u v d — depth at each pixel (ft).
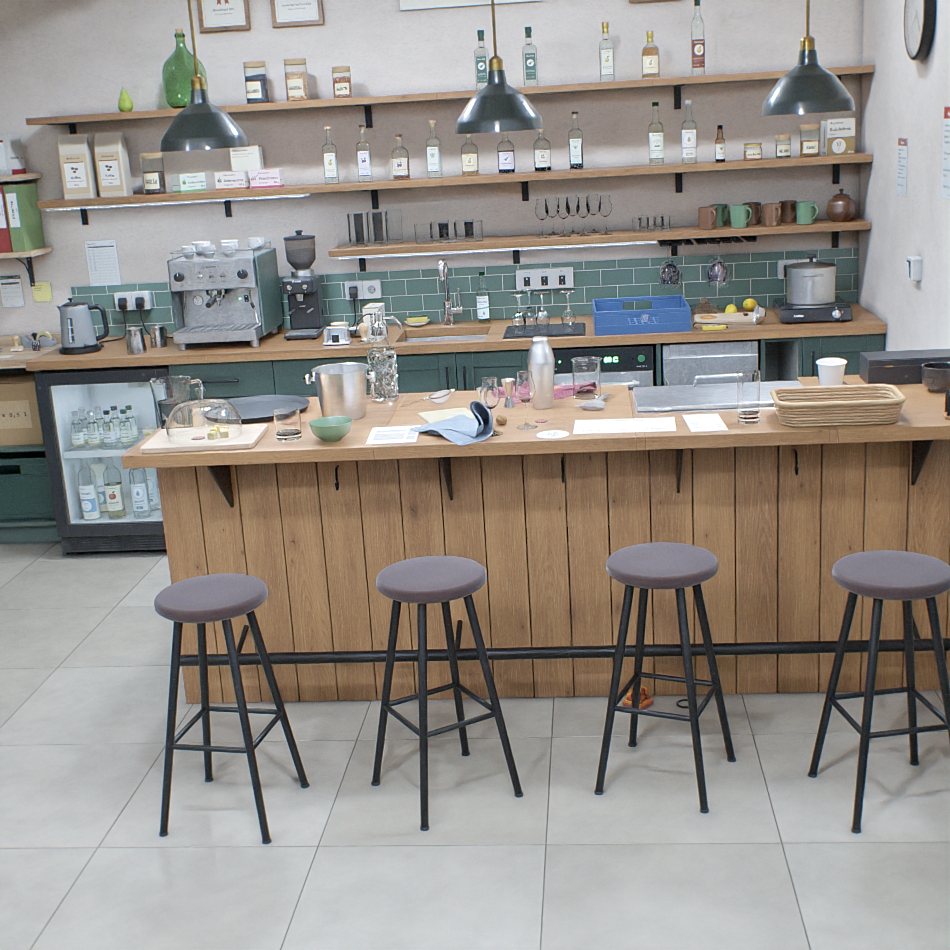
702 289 19.355
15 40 19.259
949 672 13.331
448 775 12.269
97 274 20.091
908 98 15.762
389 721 13.453
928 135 14.899
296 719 13.627
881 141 17.285
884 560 11.075
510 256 19.493
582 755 12.495
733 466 12.946
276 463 13.342
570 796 11.759
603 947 9.604
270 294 19.049
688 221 19.138
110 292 20.128
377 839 11.244
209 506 13.528
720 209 18.657
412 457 12.353
